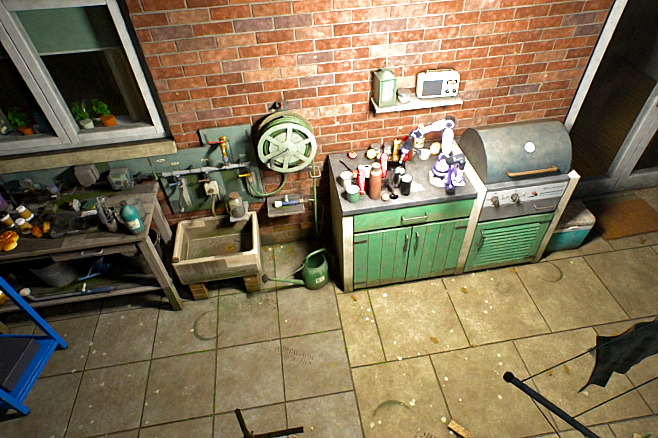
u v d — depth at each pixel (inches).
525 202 110.87
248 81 100.16
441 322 118.17
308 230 139.28
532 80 113.02
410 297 124.55
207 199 122.10
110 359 113.23
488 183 106.06
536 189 108.03
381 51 100.41
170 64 94.40
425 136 120.15
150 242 104.88
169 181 115.50
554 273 129.07
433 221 120.99
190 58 94.21
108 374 110.24
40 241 99.90
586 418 98.78
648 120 132.53
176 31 89.76
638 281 126.06
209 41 92.29
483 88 112.31
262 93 102.93
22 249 98.21
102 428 100.55
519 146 104.29
